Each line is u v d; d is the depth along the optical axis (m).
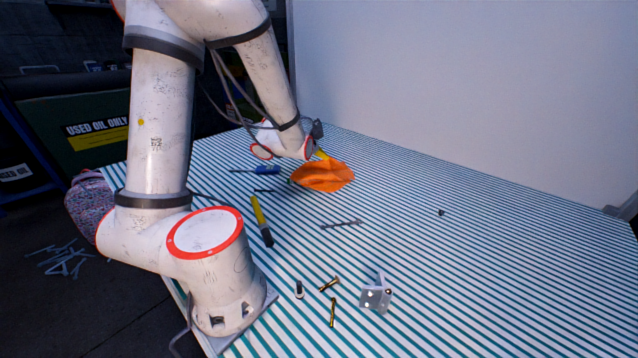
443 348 0.424
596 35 0.651
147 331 1.034
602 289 0.534
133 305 1.130
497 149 0.921
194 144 1.150
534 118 0.810
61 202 1.774
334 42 1.216
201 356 0.961
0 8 1.534
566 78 0.722
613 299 0.514
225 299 0.388
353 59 1.182
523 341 0.437
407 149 1.168
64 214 1.662
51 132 1.551
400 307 0.486
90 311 1.100
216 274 0.349
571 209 0.786
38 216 1.637
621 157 0.712
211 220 0.383
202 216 0.390
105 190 1.322
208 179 0.883
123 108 1.794
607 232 0.695
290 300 0.492
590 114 0.719
